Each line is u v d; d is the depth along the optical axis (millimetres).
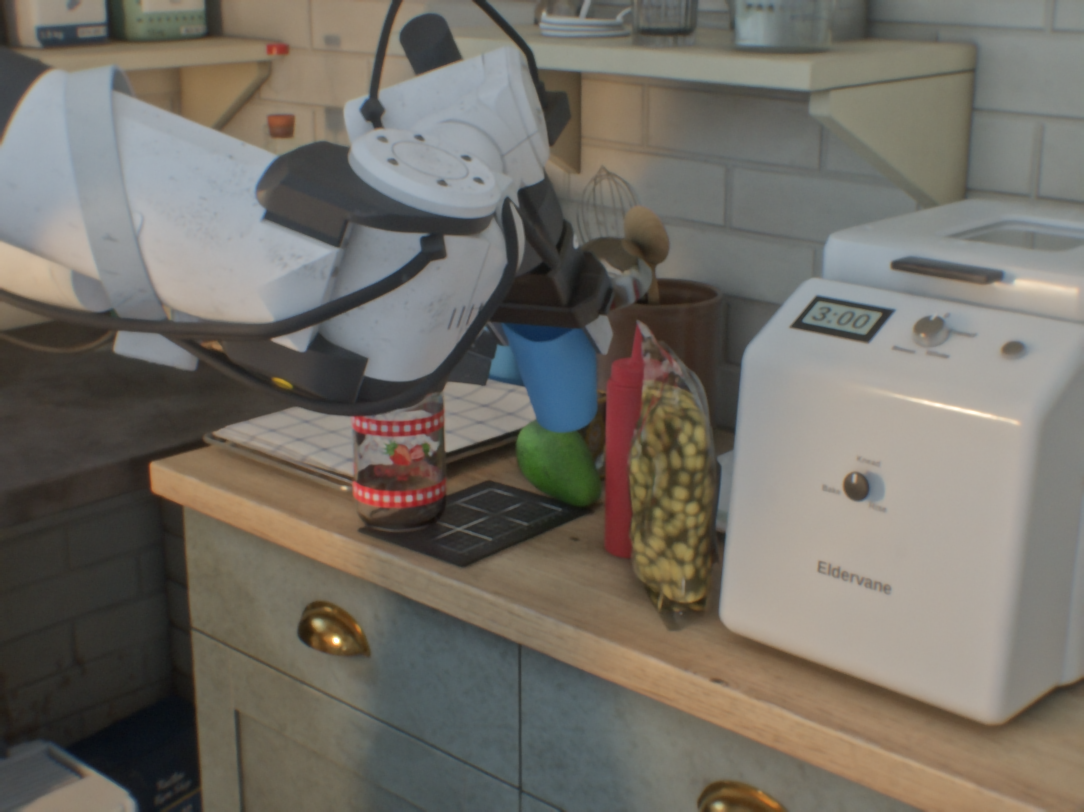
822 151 1649
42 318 2268
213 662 1741
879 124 1411
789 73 1337
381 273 795
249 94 2268
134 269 771
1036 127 1485
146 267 772
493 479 1636
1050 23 1455
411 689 1509
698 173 1765
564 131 1849
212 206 761
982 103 1517
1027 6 1467
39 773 1926
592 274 1189
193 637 1759
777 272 1720
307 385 802
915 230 1261
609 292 1201
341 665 1578
